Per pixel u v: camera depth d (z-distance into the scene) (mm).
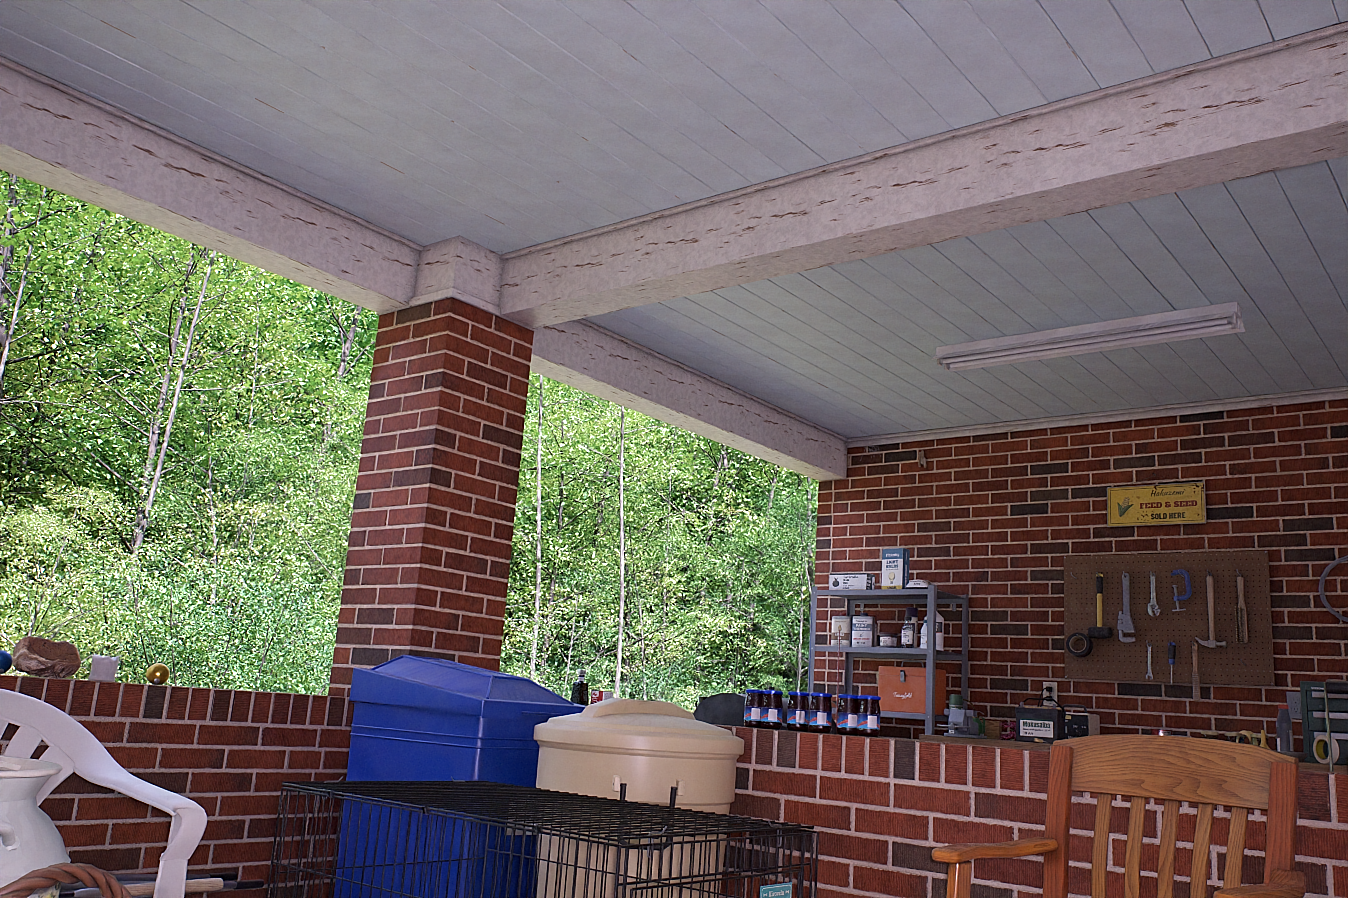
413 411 4089
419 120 3346
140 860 3262
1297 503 5185
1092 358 5015
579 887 2753
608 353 5099
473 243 4207
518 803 2322
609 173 3595
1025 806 2655
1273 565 5190
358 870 3228
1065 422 5928
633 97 3137
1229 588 5263
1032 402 5740
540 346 4759
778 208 3536
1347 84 2578
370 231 4116
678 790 2738
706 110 3178
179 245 20828
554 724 2909
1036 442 6023
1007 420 6102
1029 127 3056
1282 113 2653
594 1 2721
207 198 3620
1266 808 2223
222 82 3211
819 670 6528
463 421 4086
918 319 4688
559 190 3739
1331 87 2598
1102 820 2432
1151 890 2450
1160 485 5560
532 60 2991
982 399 5750
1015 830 2660
